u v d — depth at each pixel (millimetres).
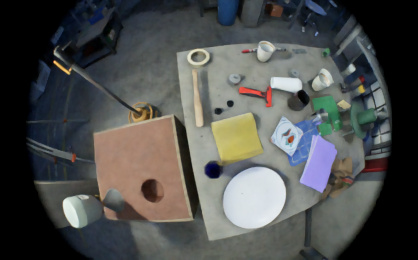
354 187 526
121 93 1438
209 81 636
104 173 808
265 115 595
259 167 522
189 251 1048
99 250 969
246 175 527
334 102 600
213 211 512
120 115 1377
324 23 1814
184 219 745
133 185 791
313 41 1616
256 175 529
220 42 1562
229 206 501
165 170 813
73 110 1425
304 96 550
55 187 425
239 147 560
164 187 790
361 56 1191
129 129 874
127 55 1573
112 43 1540
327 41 1648
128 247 1032
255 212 497
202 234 1098
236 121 561
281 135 558
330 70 659
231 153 556
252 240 1064
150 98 1408
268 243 1042
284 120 572
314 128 574
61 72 1659
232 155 554
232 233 485
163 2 1884
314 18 1825
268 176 524
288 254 976
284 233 1059
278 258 974
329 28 1780
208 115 600
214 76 641
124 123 1355
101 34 1166
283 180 530
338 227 583
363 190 429
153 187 900
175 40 1590
